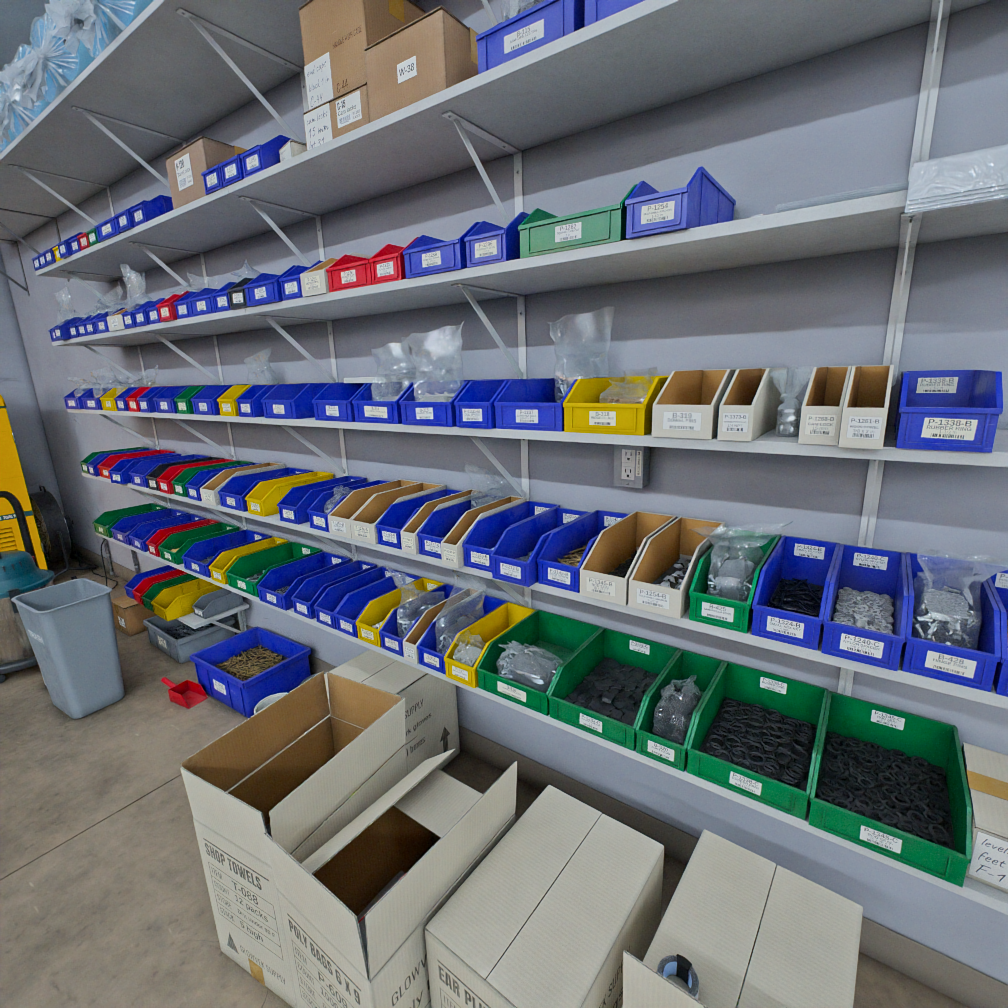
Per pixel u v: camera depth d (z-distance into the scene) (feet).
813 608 3.237
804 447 2.618
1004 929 3.412
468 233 3.577
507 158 4.279
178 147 7.005
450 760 6.052
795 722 3.804
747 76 3.203
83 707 7.031
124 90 5.655
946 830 2.904
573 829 3.592
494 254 3.408
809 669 3.768
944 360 2.984
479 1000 2.781
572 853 3.412
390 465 5.909
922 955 3.724
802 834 4.059
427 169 4.508
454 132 3.832
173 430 8.919
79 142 6.838
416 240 3.898
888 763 3.385
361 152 4.127
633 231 2.828
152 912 4.434
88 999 3.820
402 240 5.107
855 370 2.639
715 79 3.226
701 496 3.952
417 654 4.766
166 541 7.885
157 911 4.441
